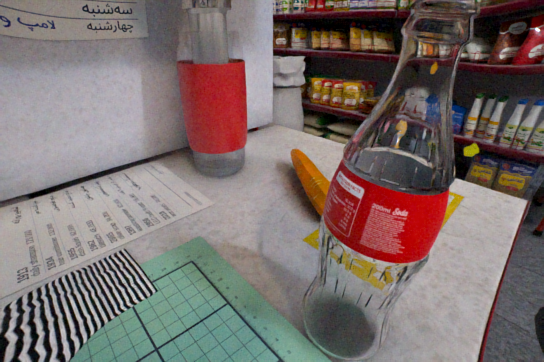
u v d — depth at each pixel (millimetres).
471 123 1717
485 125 1714
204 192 318
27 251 229
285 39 2681
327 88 2448
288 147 441
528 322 1137
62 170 324
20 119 281
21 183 298
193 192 317
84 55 302
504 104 1626
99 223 266
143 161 562
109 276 202
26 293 194
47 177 314
